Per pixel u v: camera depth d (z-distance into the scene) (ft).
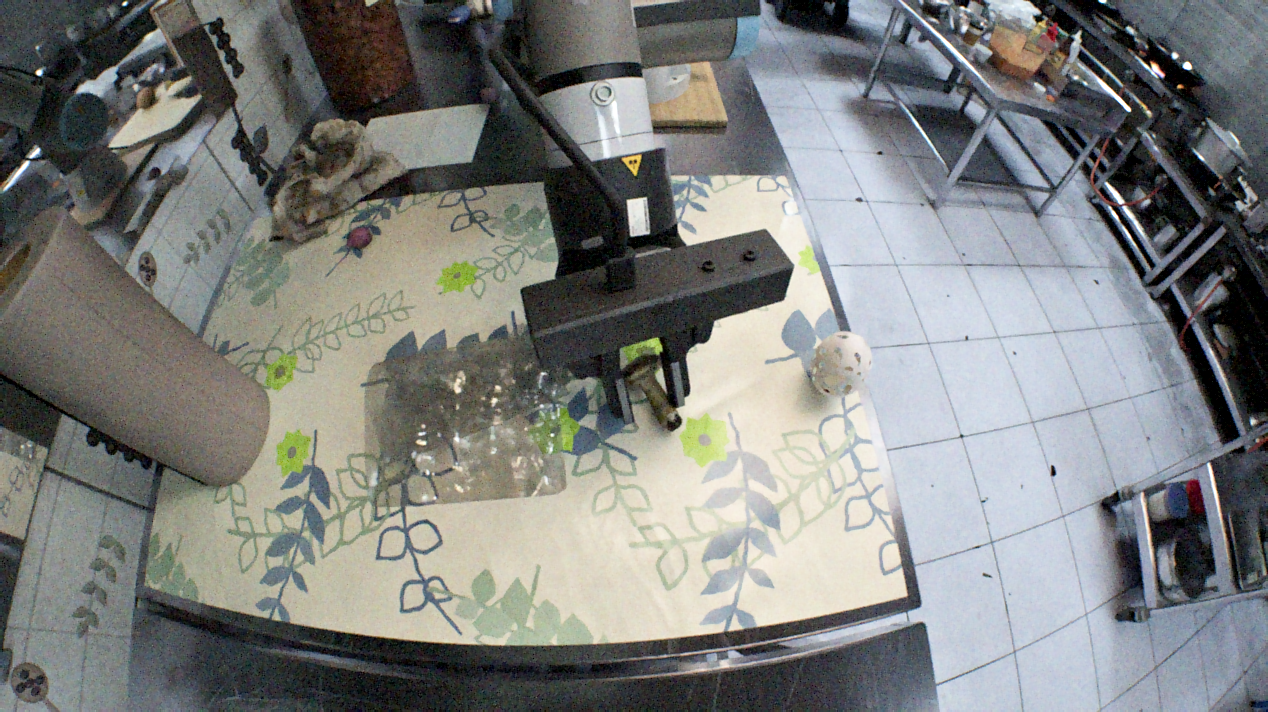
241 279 1.264
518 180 1.533
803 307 1.314
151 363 0.620
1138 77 5.173
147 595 0.705
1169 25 5.019
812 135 6.502
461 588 0.882
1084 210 6.405
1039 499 3.801
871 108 7.136
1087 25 5.887
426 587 0.874
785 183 1.590
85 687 0.450
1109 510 3.703
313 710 0.682
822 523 1.003
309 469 0.976
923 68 8.370
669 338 0.990
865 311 4.865
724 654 2.816
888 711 0.778
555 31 0.672
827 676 0.826
